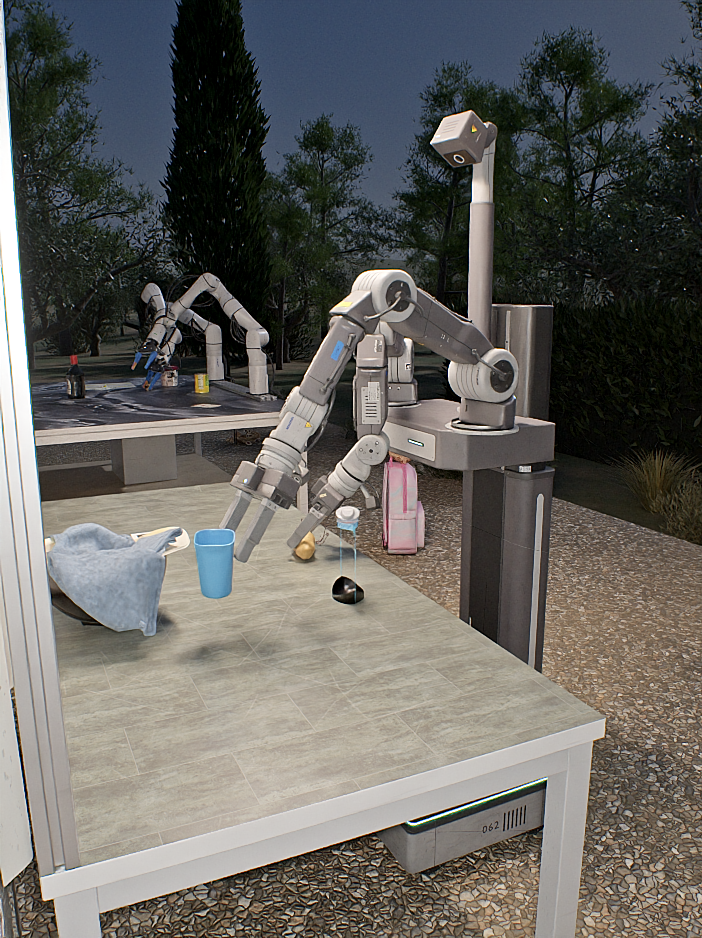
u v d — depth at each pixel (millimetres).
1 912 801
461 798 972
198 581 1552
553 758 1026
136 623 1210
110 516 2011
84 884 769
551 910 1104
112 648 1254
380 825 926
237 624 1348
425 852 1713
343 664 1201
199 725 1028
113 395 4214
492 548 1846
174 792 886
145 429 3327
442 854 1737
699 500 5299
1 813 729
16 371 652
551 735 1003
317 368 1300
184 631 1320
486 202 1656
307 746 980
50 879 753
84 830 819
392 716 1050
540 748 998
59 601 1290
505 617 1826
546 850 1103
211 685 1135
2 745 728
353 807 891
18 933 1161
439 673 1170
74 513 2039
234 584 1536
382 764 941
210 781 907
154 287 4529
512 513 1763
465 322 1454
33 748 721
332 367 1305
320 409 1299
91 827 824
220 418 3458
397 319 1349
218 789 892
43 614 701
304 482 1365
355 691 1118
